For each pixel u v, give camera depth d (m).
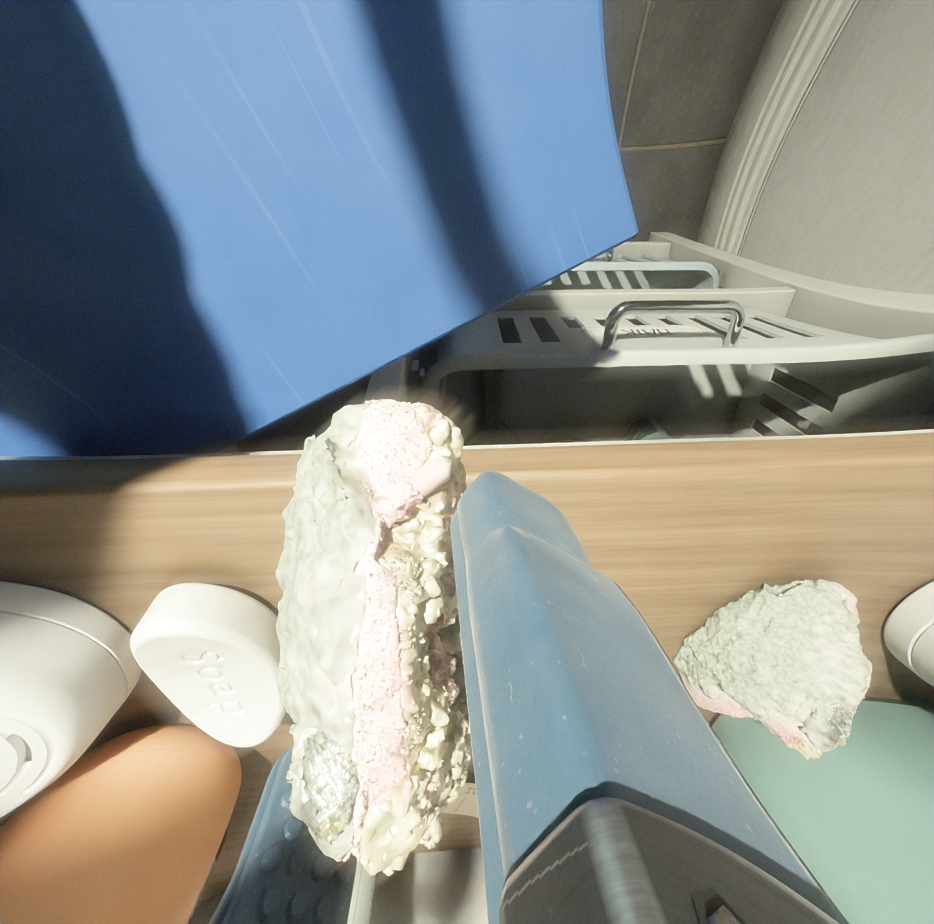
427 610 0.076
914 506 0.213
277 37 0.172
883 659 0.276
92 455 0.253
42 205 0.196
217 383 0.235
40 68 0.180
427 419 0.082
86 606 0.212
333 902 0.082
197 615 0.186
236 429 0.249
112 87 0.180
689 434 0.613
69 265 0.205
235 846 0.358
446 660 0.095
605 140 0.190
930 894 0.230
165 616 0.182
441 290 0.217
